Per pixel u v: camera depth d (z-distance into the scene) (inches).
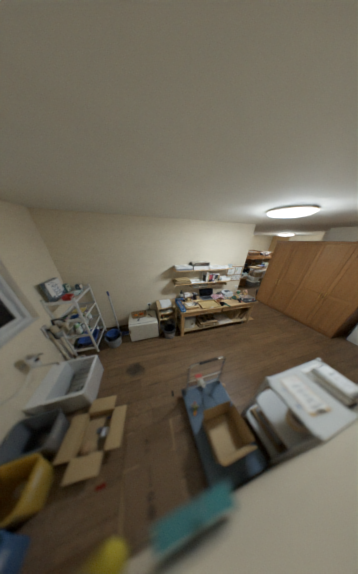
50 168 24.14
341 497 7.68
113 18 7.50
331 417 30.73
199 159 20.39
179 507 34.33
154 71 9.83
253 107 12.29
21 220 53.25
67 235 65.56
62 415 44.37
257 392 42.75
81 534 31.17
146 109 12.72
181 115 13.25
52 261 68.57
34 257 57.31
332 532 5.79
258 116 13.16
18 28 7.95
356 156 18.82
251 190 32.25
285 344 90.69
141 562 20.33
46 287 56.40
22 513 29.23
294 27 7.67
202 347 86.46
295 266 112.42
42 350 55.09
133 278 86.91
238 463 38.98
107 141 17.06
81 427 45.84
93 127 14.95
